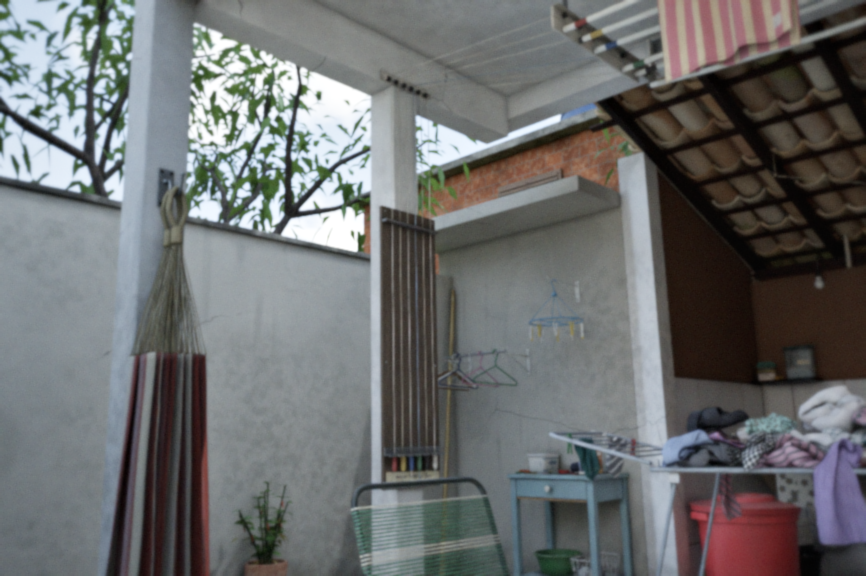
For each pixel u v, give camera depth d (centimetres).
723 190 467.8
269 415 395.7
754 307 517.6
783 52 357.2
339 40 301.8
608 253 435.0
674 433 402.2
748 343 503.6
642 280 417.3
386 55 321.0
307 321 423.4
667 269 431.2
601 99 361.0
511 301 480.9
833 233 497.4
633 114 413.1
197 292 376.1
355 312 450.7
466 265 512.8
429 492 472.6
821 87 373.0
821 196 452.0
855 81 364.4
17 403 308.5
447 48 333.7
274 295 409.8
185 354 218.1
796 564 367.0
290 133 491.1
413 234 312.9
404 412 293.4
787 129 407.3
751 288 520.8
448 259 525.6
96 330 336.6
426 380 305.1
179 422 211.1
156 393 208.2
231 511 371.2
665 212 440.9
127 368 220.3
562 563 399.6
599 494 387.2
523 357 468.3
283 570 363.3
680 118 413.2
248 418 386.2
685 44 232.6
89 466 325.4
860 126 375.8
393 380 289.9
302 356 417.2
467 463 489.1
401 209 312.3
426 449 298.5
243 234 401.3
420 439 297.5
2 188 317.1
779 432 256.0
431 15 307.3
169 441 207.5
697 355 442.7
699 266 464.5
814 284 486.1
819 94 375.8
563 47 334.9
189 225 378.6
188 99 246.2
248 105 630.2
